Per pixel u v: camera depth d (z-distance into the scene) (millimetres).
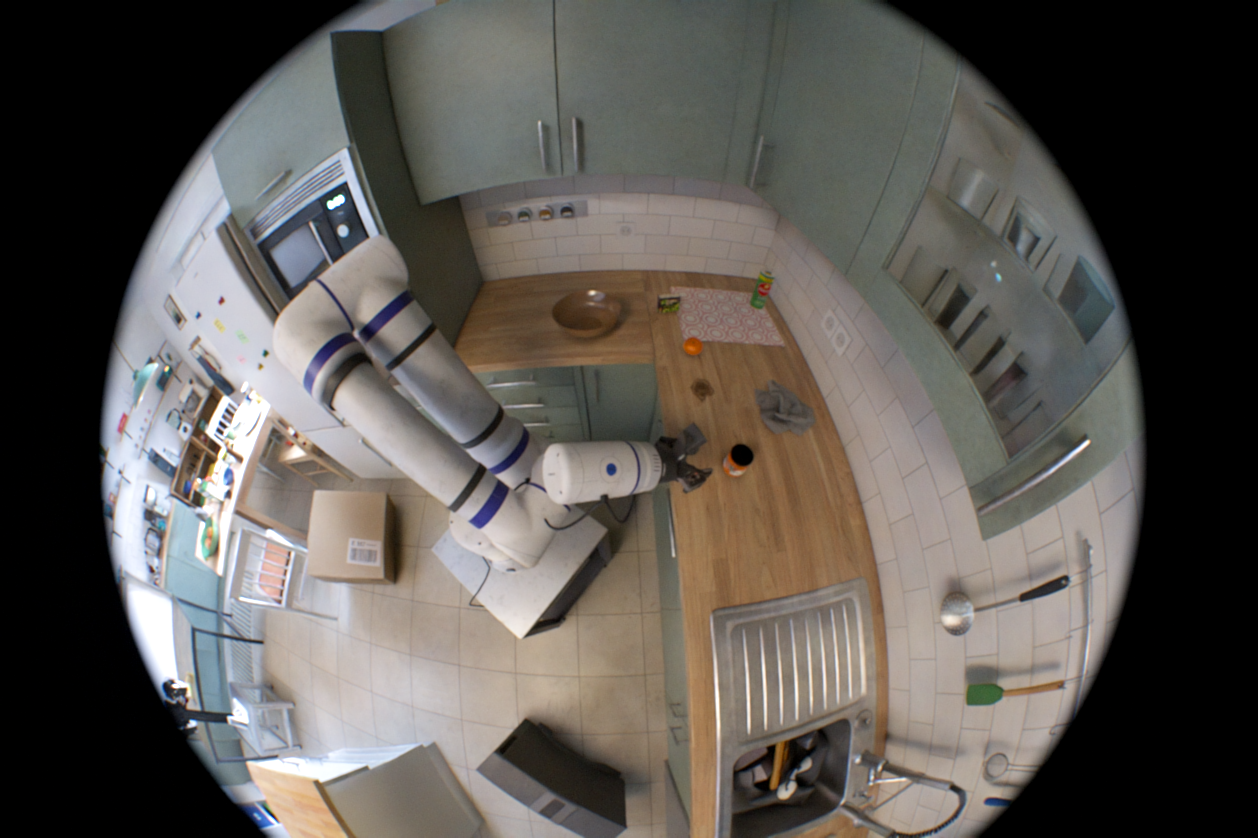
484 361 1022
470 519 485
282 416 992
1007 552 265
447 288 965
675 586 981
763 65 314
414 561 1518
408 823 403
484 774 671
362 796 353
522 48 280
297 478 1714
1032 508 122
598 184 937
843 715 491
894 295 320
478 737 1069
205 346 826
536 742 969
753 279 1337
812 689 545
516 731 970
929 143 120
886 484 680
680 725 796
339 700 993
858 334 747
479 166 600
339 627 1246
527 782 678
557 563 888
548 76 380
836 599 657
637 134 568
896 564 610
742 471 791
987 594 294
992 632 246
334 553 1153
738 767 485
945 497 465
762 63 308
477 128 486
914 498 570
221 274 273
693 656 609
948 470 459
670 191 969
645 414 1412
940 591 437
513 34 228
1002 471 172
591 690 1254
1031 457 128
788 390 937
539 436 779
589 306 1124
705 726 522
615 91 442
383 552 1312
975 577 340
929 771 202
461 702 1161
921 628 466
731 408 937
